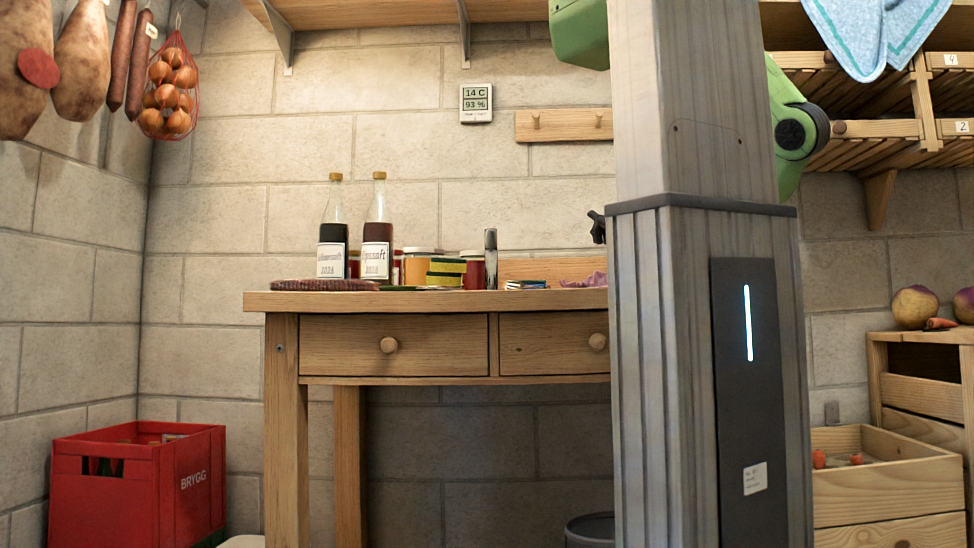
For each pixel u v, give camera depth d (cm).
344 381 131.1
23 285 136.9
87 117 138.1
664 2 87.3
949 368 178.7
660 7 86.6
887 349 180.1
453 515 172.2
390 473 174.5
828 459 168.2
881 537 124.8
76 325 154.8
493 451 176.0
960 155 174.8
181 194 191.1
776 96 111.6
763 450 80.5
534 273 184.3
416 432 177.0
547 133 193.1
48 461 139.7
